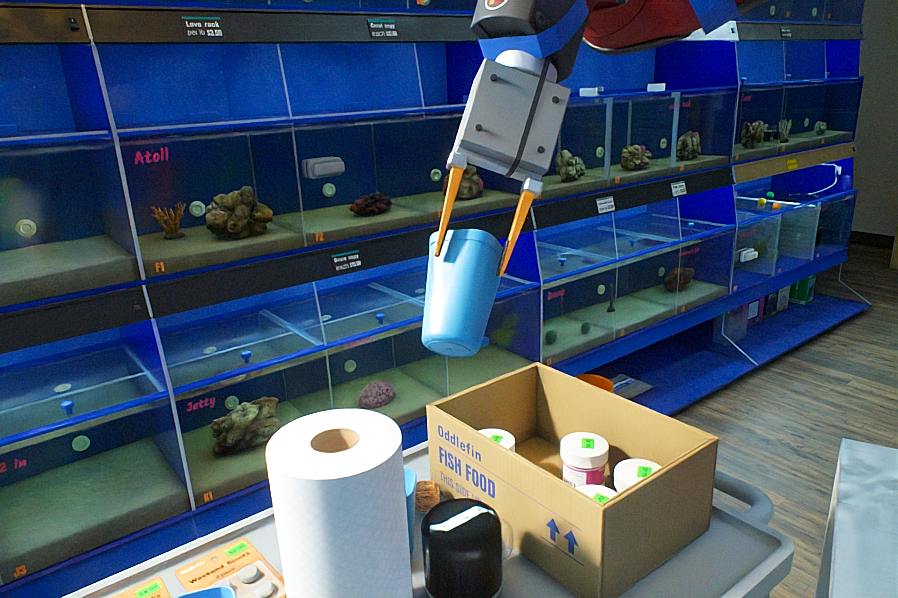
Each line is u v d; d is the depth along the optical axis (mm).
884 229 4924
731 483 905
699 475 769
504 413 976
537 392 1009
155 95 1811
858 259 4700
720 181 2828
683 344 3270
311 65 2061
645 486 700
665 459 840
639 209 3250
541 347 2320
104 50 1713
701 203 3038
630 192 2487
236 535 842
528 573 760
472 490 843
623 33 665
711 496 802
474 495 842
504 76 562
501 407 968
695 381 2879
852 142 3547
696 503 781
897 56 4613
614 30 661
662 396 2760
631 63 2966
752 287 3175
